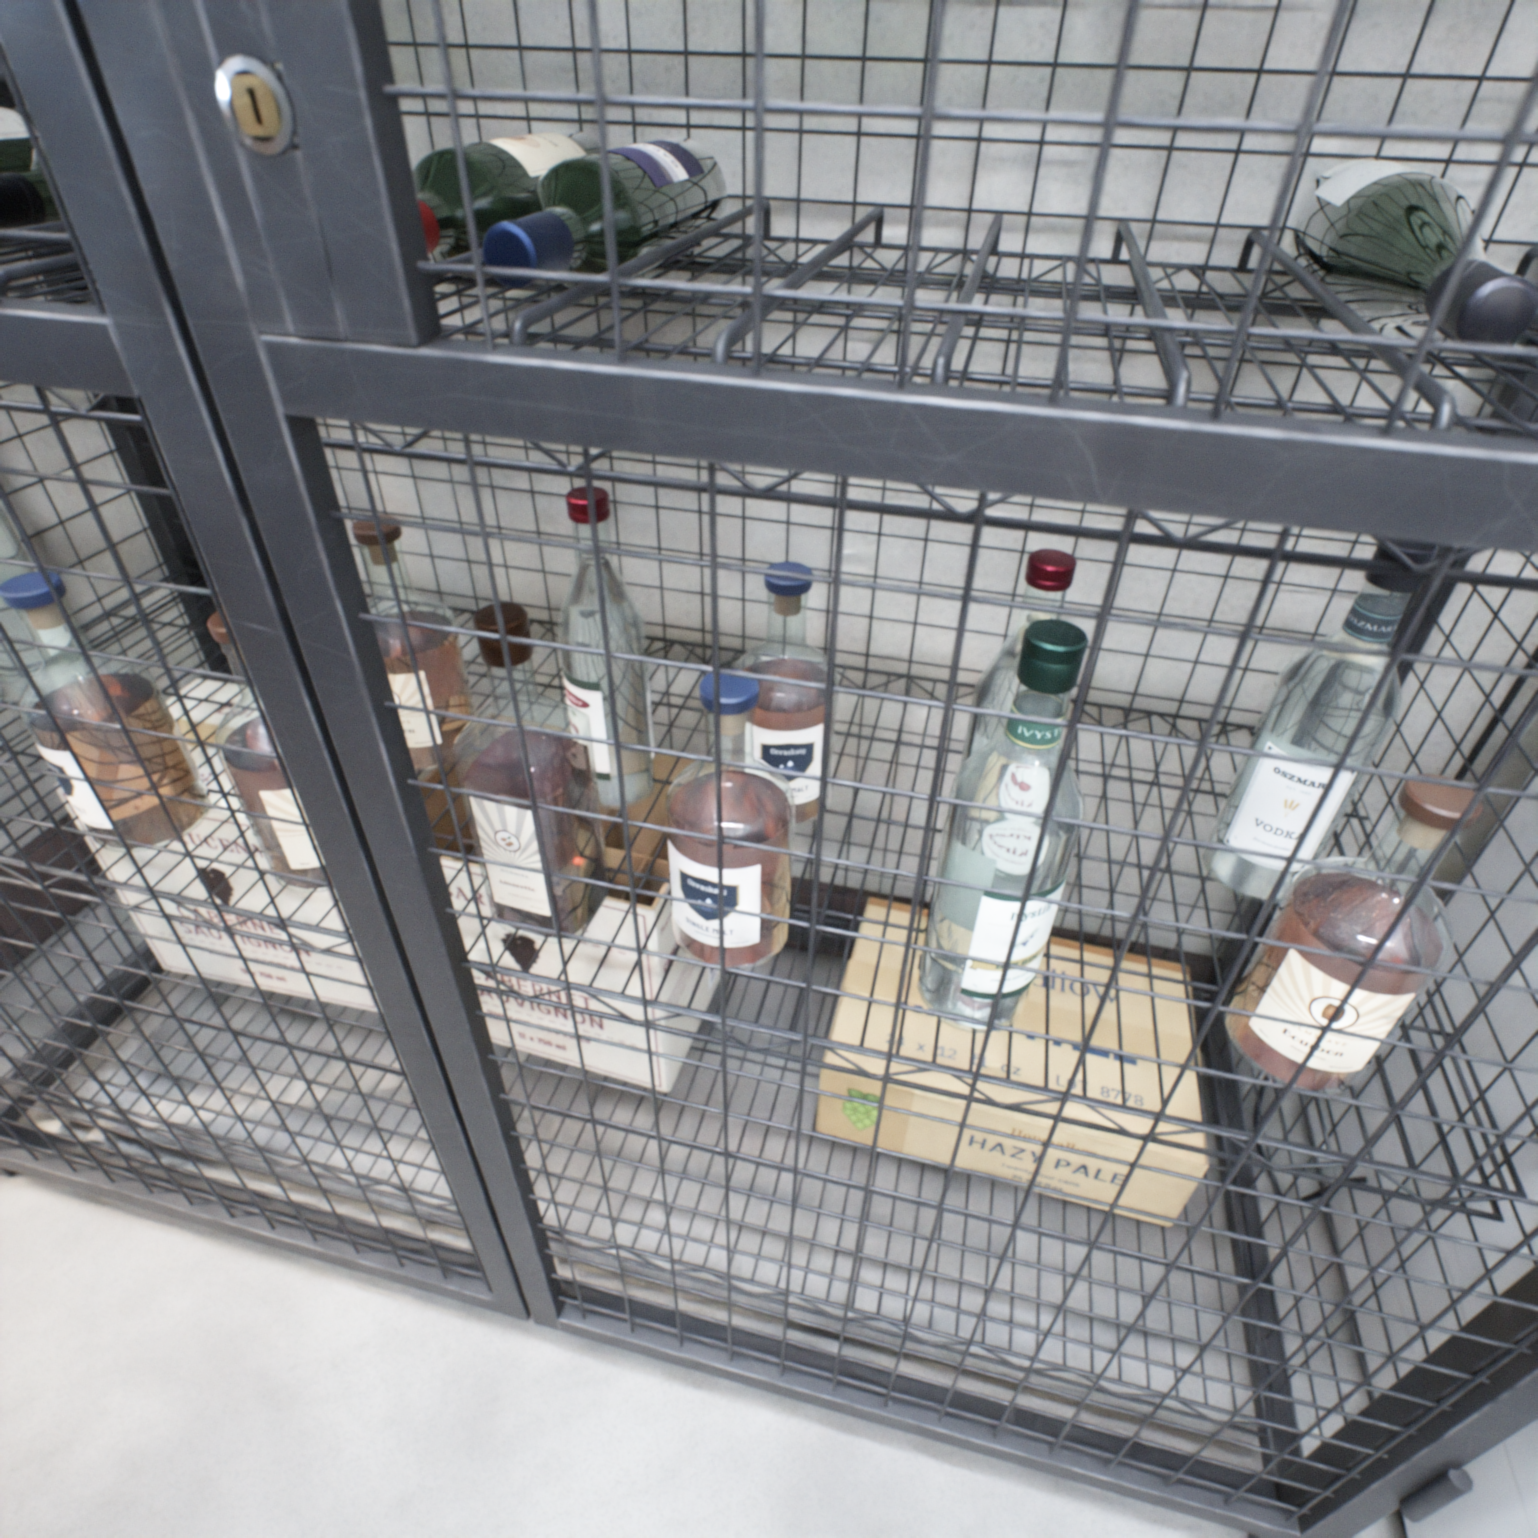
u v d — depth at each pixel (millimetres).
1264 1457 872
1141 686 1032
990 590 1007
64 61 300
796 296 298
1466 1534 772
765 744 769
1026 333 846
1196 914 1210
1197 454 289
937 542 962
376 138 292
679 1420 944
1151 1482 806
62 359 369
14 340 369
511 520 1100
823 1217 1112
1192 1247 1094
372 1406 947
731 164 822
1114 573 325
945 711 377
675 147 654
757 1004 1358
